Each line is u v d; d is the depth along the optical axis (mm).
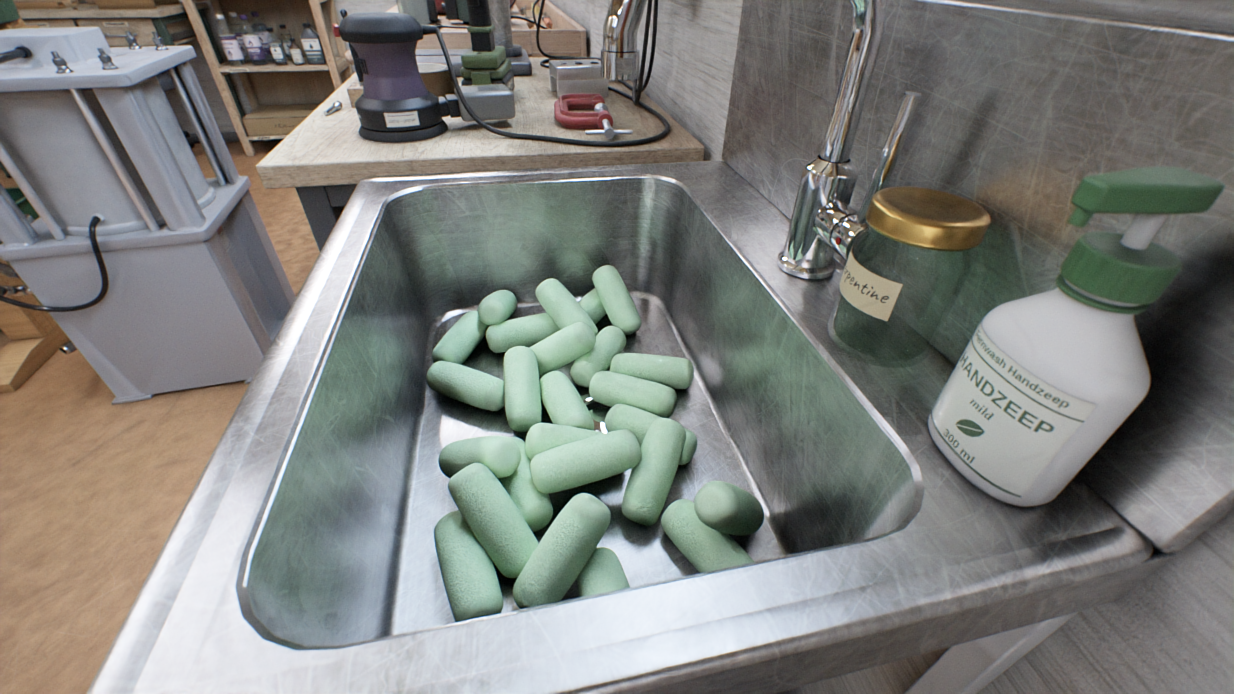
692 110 785
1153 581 246
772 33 510
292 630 237
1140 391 206
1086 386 207
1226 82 192
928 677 380
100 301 1294
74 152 1131
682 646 196
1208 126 199
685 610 209
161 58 1197
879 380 328
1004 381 234
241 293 1438
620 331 587
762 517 406
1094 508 253
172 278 1313
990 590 217
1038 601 230
